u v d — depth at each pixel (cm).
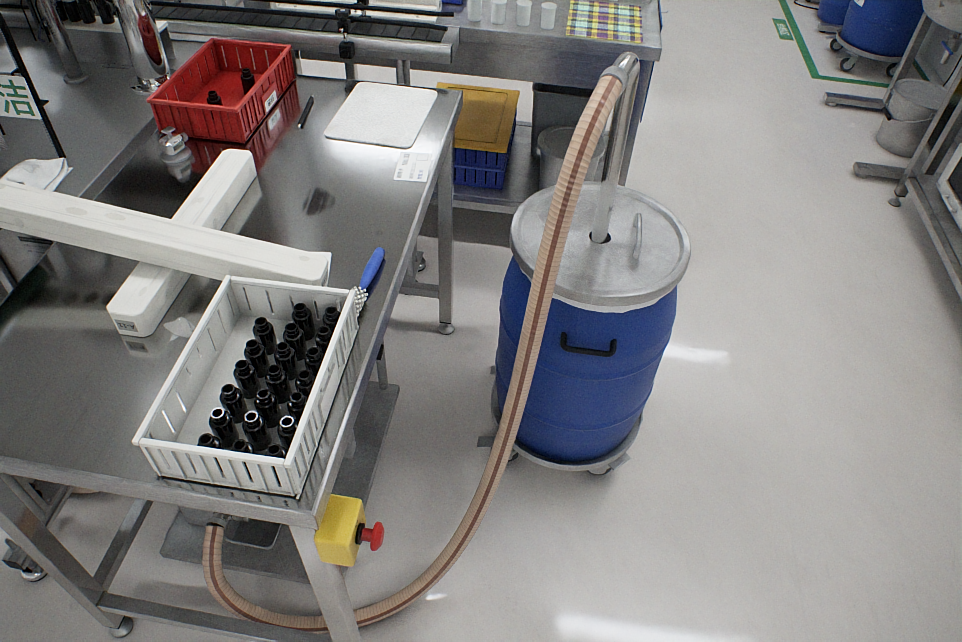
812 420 195.2
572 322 134.9
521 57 192.8
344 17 160.2
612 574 161.8
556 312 135.4
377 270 113.4
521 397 122.0
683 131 303.5
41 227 104.0
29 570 153.8
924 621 155.4
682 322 220.8
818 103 327.7
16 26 176.5
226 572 158.5
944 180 252.0
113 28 156.3
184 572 158.1
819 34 386.1
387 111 150.6
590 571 162.1
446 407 194.2
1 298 134.1
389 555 163.2
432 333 213.6
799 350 214.1
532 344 113.9
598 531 169.4
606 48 182.2
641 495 176.8
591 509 173.5
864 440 190.9
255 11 166.9
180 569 158.5
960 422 196.3
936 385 205.9
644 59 182.7
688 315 223.1
